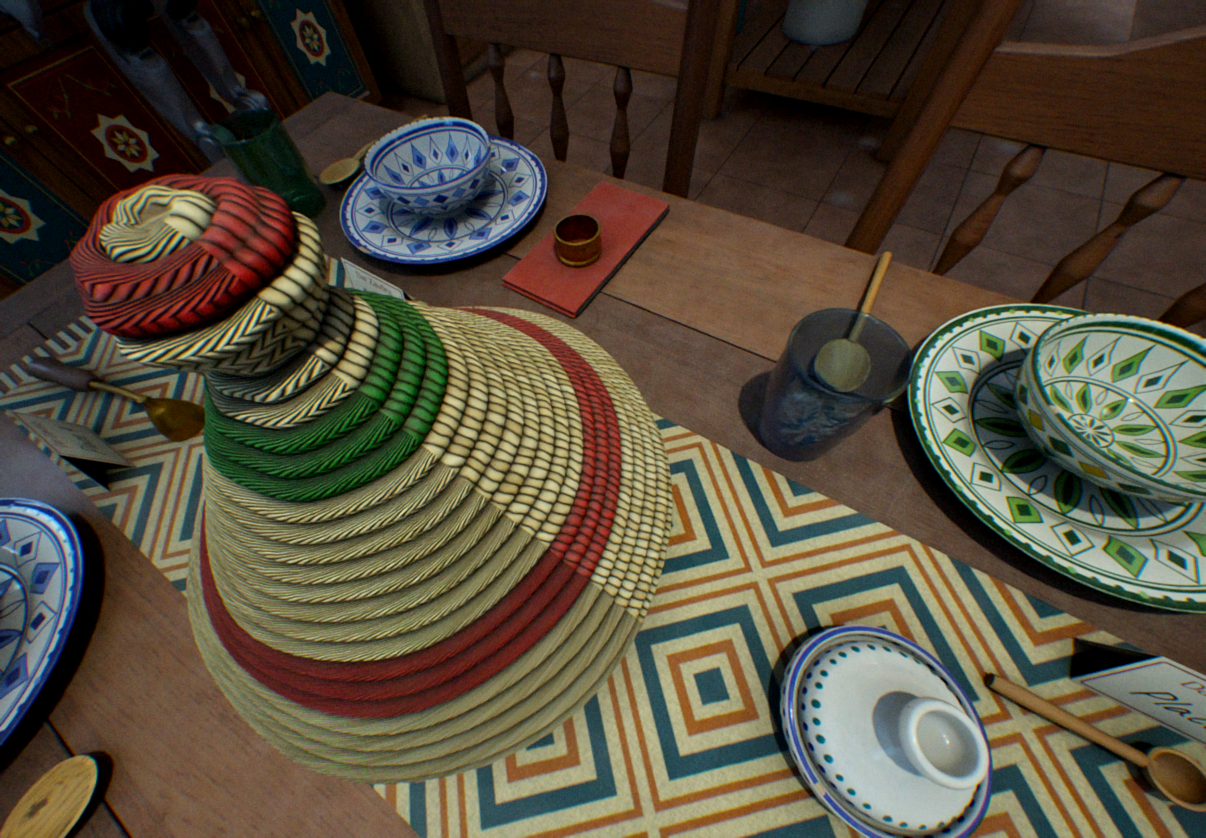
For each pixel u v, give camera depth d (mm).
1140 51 329
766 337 391
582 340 263
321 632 156
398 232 489
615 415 218
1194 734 234
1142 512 289
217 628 182
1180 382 295
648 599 204
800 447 309
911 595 282
